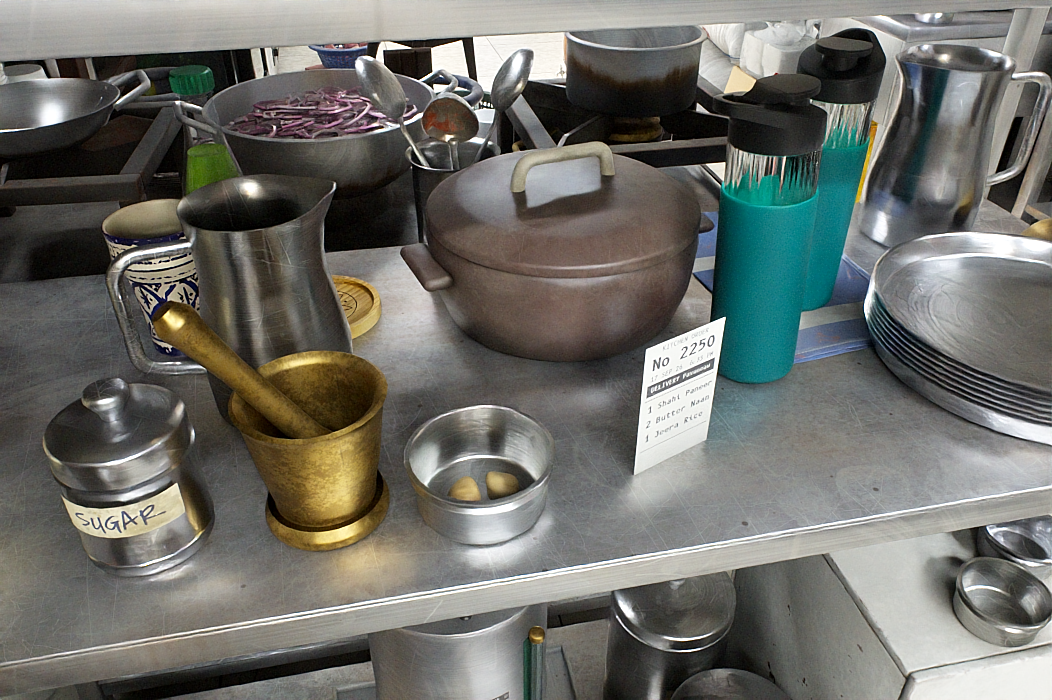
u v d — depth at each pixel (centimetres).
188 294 70.9
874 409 67.9
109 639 49.6
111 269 56.6
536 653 90.4
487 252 67.7
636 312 70.2
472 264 69.1
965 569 85.5
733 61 330.9
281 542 56.0
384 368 72.5
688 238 70.7
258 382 51.3
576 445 64.2
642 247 67.8
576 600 141.7
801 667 101.6
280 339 60.7
